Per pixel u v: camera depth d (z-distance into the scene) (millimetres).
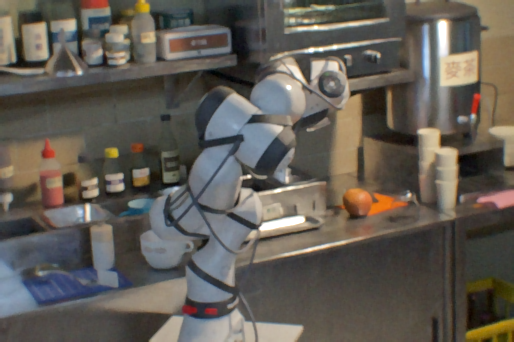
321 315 3067
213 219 2403
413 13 3372
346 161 3689
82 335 2730
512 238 4094
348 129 3667
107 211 3063
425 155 3284
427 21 3349
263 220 3174
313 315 3055
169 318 2831
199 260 2523
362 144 3704
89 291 2740
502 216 3254
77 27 3174
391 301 3169
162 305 2814
